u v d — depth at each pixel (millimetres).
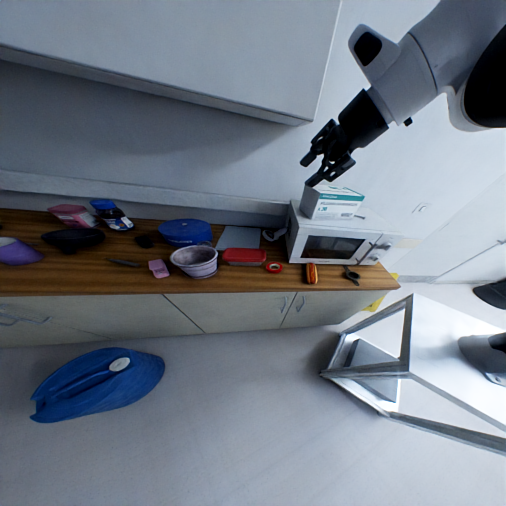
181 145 611
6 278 463
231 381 952
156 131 570
